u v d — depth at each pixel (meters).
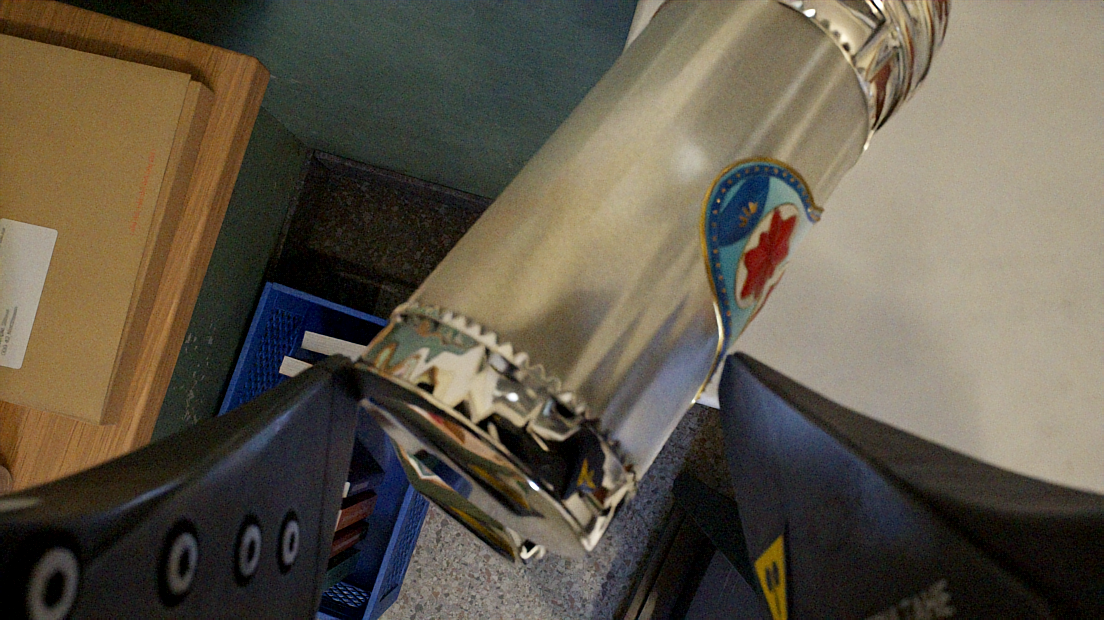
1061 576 0.060
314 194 1.420
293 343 1.414
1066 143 0.458
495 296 0.130
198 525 0.087
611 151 0.142
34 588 0.060
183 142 0.560
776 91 0.148
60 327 0.551
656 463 1.392
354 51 0.837
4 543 0.059
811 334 0.458
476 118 0.937
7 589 0.058
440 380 0.123
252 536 0.100
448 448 0.137
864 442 0.095
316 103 1.081
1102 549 0.056
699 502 1.051
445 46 0.750
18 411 0.573
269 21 0.825
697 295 0.137
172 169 0.558
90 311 0.550
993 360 0.451
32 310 0.552
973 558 0.070
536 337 0.126
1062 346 0.450
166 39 0.589
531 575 1.389
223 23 0.874
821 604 0.105
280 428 0.110
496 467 0.127
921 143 0.463
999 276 0.455
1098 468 0.443
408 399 0.127
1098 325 0.449
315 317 1.438
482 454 0.126
